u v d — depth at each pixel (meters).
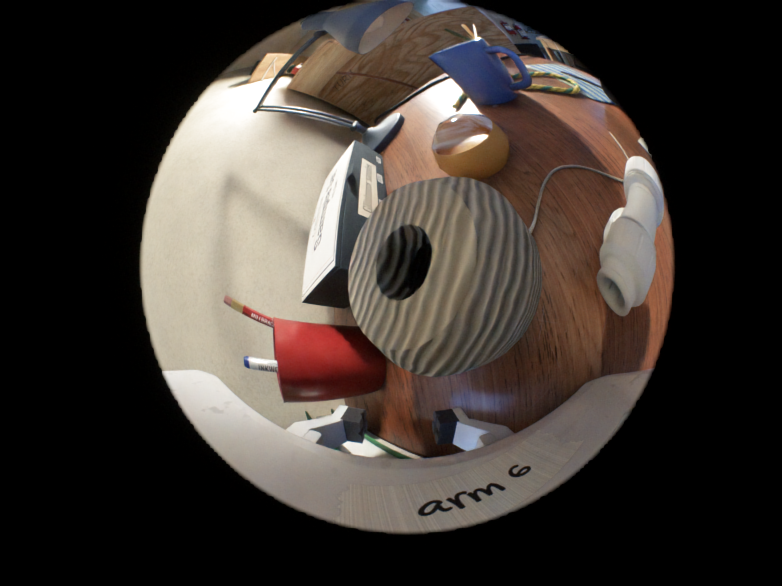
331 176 0.231
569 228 0.062
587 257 0.051
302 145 0.312
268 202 0.215
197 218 0.079
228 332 0.105
